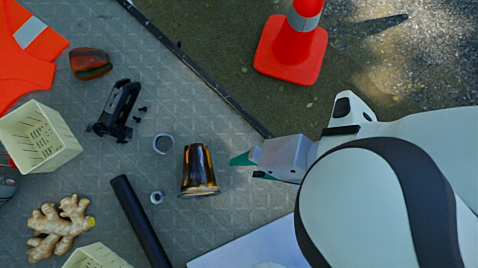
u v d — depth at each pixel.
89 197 0.650
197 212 0.652
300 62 1.684
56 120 0.673
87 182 0.655
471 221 0.166
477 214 0.200
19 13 0.711
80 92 0.688
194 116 0.686
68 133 0.648
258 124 0.675
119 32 0.715
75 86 0.690
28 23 0.707
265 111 1.692
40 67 0.681
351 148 0.174
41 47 0.697
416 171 0.148
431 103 1.735
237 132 0.683
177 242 0.641
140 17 0.709
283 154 0.349
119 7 0.725
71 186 0.653
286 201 0.661
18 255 0.627
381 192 0.146
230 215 0.653
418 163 0.152
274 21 1.744
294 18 1.314
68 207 0.620
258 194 0.662
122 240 0.638
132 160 0.666
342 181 0.161
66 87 0.689
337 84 1.737
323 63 1.756
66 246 0.613
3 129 0.606
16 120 0.617
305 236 0.173
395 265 0.130
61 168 0.659
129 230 0.642
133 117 0.674
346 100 0.330
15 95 0.672
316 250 0.163
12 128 0.631
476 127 0.207
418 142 0.231
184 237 0.643
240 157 0.436
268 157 0.369
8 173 0.654
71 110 0.680
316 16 1.280
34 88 0.677
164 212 0.650
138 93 0.689
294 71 1.696
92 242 0.635
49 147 0.663
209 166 0.612
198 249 0.639
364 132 0.280
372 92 1.735
